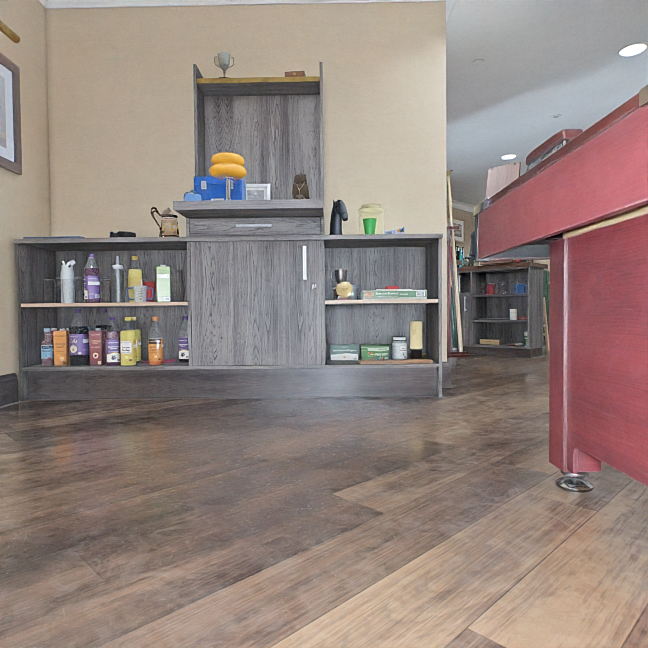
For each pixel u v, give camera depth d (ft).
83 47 10.133
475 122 17.371
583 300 3.936
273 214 8.624
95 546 3.363
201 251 8.899
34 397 9.181
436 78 10.047
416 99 10.065
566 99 15.540
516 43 12.237
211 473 4.864
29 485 4.575
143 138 10.166
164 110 10.144
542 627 2.460
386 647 2.325
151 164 10.178
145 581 2.918
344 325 10.099
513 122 17.407
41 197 9.907
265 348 8.930
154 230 10.214
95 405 8.528
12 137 8.943
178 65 10.115
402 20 10.026
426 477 4.683
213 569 3.047
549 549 3.257
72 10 10.116
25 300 9.122
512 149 20.345
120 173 10.192
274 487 4.458
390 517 3.786
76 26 10.124
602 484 4.449
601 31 11.745
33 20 9.695
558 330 4.314
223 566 3.081
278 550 3.281
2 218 8.713
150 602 2.706
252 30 10.075
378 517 3.788
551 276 4.439
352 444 5.868
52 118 10.182
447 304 10.458
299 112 10.034
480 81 14.255
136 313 10.154
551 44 12.300
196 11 10.081
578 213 2.946
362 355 9.639
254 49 10.084
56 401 8.957
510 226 4.045
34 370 9.005
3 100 8.710
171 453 5.570
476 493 4.262
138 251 10.119
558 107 16.151
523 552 3.220
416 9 10.016
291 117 10.039
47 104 10.153
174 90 10.130
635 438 3.284
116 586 2.868
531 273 16.020
